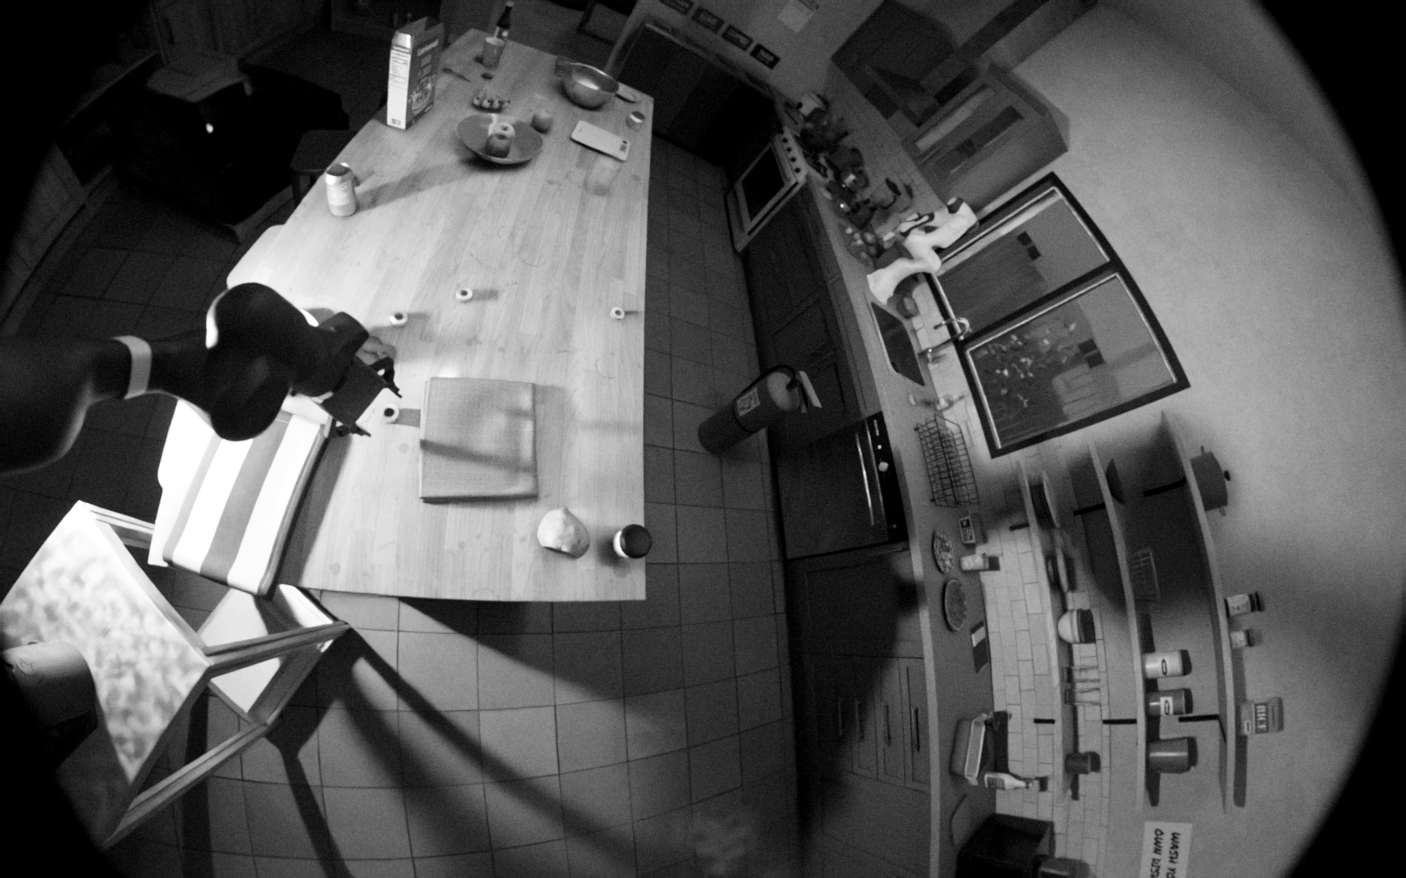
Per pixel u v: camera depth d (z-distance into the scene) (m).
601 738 1.391
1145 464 1.115
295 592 0.894
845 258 1.968
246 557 0.410
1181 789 0.671
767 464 2.393
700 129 2.992
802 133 2.366
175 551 0.333
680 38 2.259
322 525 0.506
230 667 0.380
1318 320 0.487
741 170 3.129
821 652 1.791
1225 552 0.794
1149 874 0.604
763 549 2.166
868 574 1.660
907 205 2.269
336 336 0.399
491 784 1.109
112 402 0.648
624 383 0.934
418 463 0.631
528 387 0.784
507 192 0.918
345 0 1.398
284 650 0.586
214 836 0.482
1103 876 0.752
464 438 0.682
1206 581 0.804
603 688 1.475
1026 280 4.567
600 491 0.815
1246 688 0.605
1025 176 1.538
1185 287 0.951
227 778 0.603
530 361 0.818
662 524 1.883
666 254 2.539
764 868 1.485
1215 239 0.805
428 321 0.712
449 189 0.820
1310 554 0.509
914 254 1.817
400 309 0.682
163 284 0.822
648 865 1.250
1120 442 1.215
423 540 0.599
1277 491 0.645
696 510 2.012
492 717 1.212
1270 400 0.679
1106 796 0.902
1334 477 0.457
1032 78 1.409
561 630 1.473
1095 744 1.028
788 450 2.223
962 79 1.655
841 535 1.805
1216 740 0.635
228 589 0.830
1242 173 0.634
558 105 1.162
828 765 1.594
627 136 1.308
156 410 0.773
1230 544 0.781
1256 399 0.727
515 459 0.724
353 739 0.918
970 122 1.544
